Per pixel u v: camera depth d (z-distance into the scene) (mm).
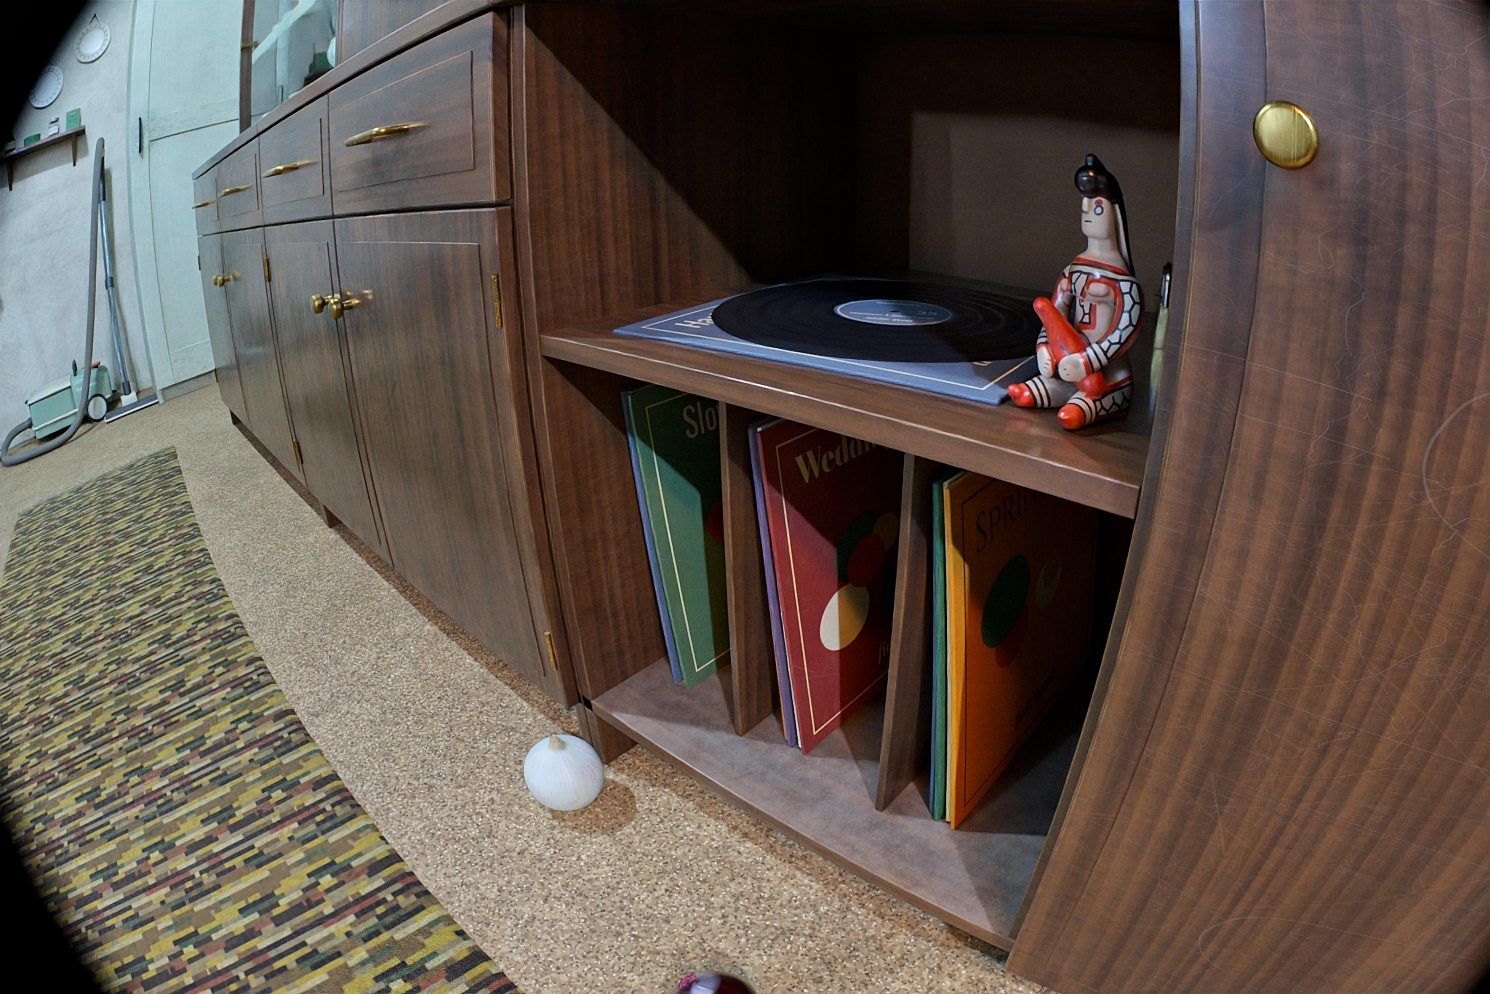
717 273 748
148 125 1735
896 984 559
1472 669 227
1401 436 232
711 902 647
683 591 766
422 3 814
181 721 775
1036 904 444
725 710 762
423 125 595
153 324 2026
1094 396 405
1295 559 279
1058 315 406
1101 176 365
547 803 712
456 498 771
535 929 601
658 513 728
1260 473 280
